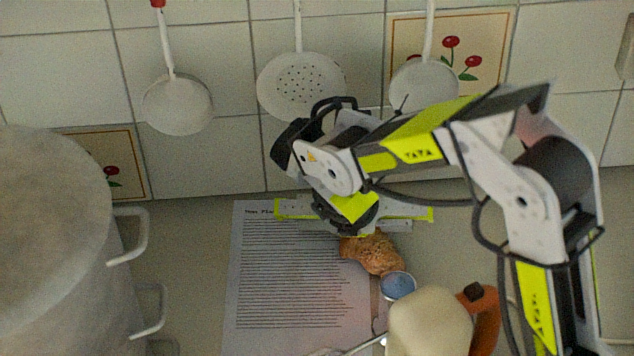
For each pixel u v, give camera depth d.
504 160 0.701
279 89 1.037
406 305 0.903
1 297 0.725
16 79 1.052
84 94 1.077
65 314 0.756
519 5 1.039
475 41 1.070
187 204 1.221
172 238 1.181
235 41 1.039
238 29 1.027
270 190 1.229
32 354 0.754
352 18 1.030
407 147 0.783
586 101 1.159
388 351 0.945
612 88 1.146
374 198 0.951
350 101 1.011
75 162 0.830
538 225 0.719
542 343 0.797
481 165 0.723
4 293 0.727
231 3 1.000
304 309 1.103
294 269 1.144
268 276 1.137
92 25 1.006
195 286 1.128
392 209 1.050
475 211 0.743
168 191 1.212
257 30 1.031
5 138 0.846
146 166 1.176
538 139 0.755
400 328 0.895
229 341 1.073
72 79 1.059
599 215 0.743
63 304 0.748
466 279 1.131
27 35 1.011
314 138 0.967
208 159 1.175
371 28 1.043
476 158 0.723
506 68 1.110
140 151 1.155
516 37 1.071
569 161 0.705
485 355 1.010
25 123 1.102
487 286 0.937
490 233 1.181
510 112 0.674
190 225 1.196
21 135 0.853
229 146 1.161
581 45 1.089
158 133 1.133
